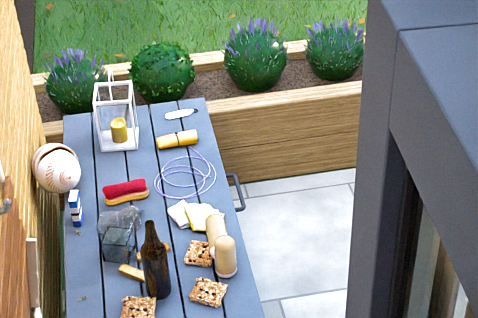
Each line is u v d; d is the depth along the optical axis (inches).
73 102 128.40
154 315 86.56
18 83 103.68
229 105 129.50
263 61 130.64
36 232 100.91
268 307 115.75
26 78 113.08
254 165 136.26
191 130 111.22
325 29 134.53
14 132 94.66
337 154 137.98
